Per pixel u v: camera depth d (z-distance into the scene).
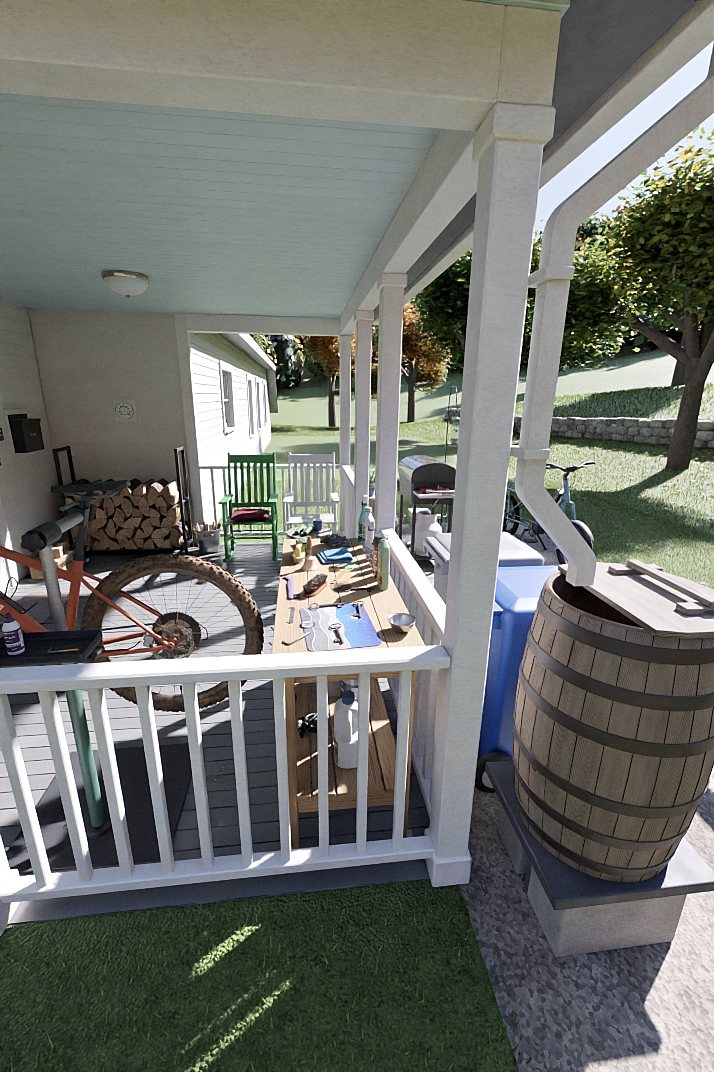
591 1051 1.223
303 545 2.505
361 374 3.513
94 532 4.696
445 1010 1.302
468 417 1.202
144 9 0.865
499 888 1.626
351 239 2.340
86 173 1.668
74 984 1.350
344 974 1.377
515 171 1.019
